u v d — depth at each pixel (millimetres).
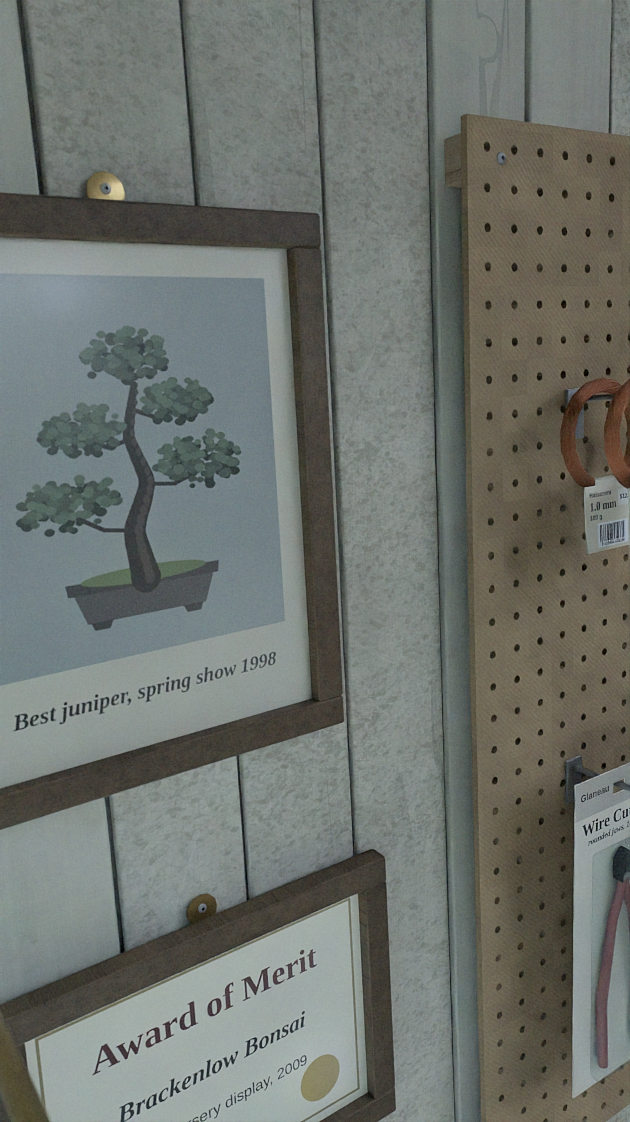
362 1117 668
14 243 458
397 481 632
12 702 490
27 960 527
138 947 559
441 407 643
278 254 542
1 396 465
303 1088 645
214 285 522
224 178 528
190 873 579
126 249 490
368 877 639
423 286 621
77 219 464
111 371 495
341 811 644
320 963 638
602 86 685
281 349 552
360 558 623
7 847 510
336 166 569
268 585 570
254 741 569
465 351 620
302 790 622
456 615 679
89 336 485
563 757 732
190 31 505
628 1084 846
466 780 709
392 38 579
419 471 642
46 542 488
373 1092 673
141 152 498
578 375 680
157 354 508
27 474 477
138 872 558
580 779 743
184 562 535
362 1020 668
